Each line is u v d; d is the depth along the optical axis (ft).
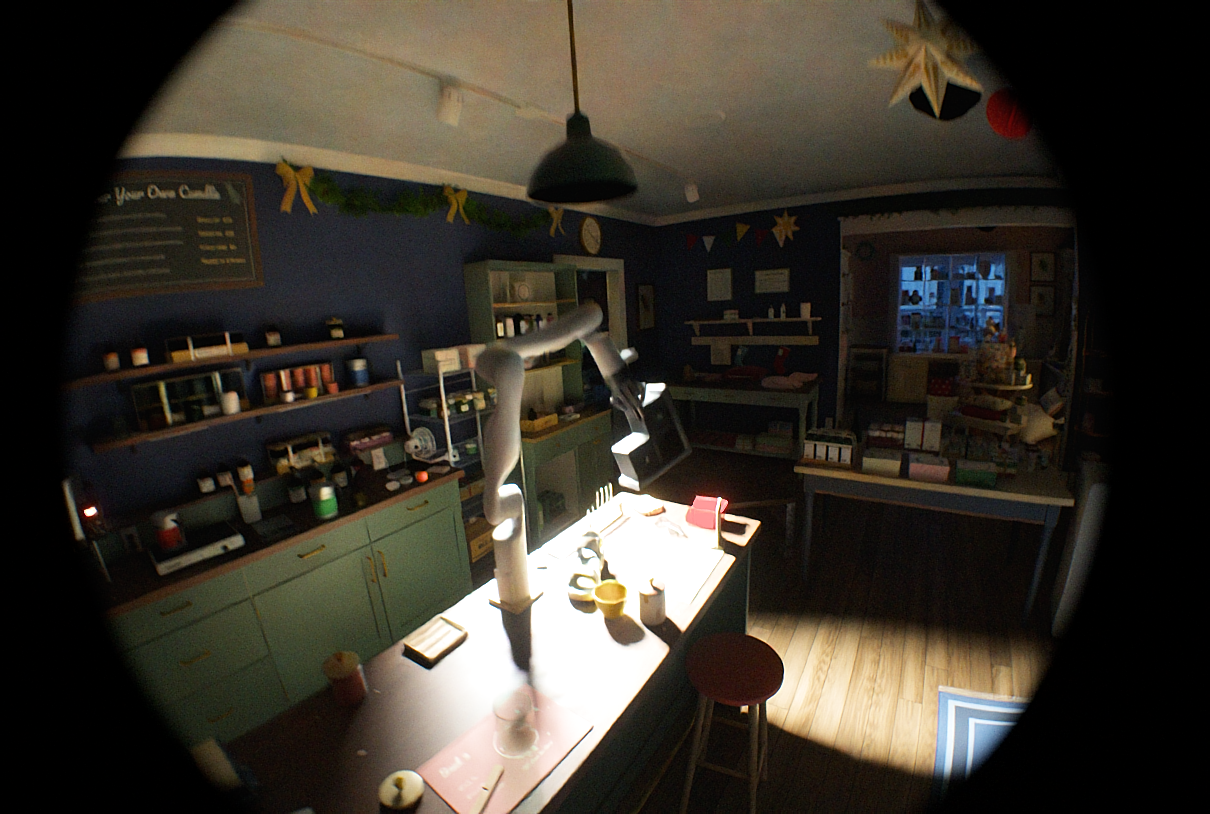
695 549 5.122
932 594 8.232
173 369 5.816
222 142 6.342
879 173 11.576
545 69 5.751
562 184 4.262
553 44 5.141
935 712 5.667
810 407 15.891
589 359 25.397
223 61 4.272
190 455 6.557
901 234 22.399
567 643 3.809
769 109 7.386
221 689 5.439
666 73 6.045
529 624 4.080
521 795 2.483
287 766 2.622
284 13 3.750
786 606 8.502
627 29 4.901
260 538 5.969
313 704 3.182
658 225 17.772
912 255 21.320
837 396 15.417
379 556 7.435
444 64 5.359
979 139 8.261
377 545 7.396
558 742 2.851
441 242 10.125
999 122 3.648
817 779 5.072
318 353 8.153
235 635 5.633
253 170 6.922
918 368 22.097
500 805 2.425
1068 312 17.378
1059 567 6.924
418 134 7.572
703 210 16.445
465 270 10.621
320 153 7.636
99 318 5.376
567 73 5.908
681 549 5.144
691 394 16.010
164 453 6.250
